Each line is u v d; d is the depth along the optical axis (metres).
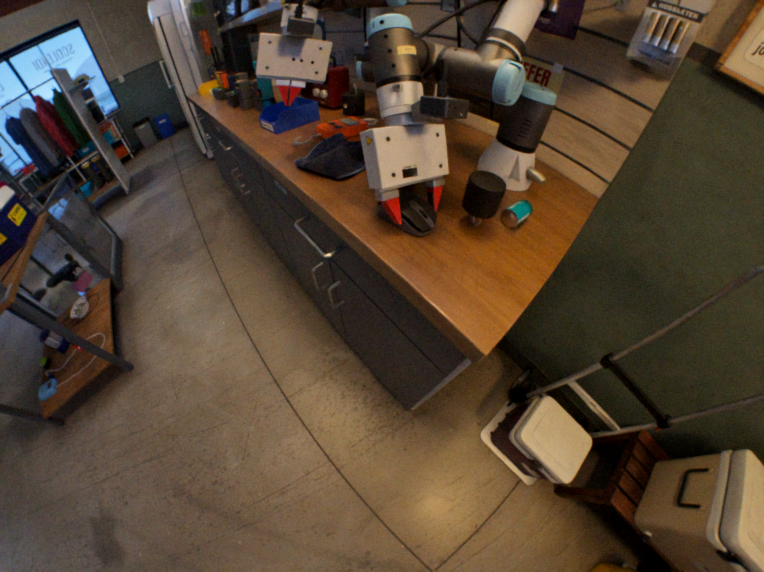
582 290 0.678
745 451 0.237
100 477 0.706
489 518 0.763
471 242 0.368
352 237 0.383
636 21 0.190
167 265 1.501
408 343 0.510
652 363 0.536
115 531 0.575
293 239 0.834
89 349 0.794
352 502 0.823
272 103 0.658
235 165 1.041
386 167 0.297
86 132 1.397
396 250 0.356
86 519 0.560
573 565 0.574
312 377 1.122
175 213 1.843
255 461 0.894
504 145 0.413
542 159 0.550
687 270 0.365
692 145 0.248
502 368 1.144
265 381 1.101
